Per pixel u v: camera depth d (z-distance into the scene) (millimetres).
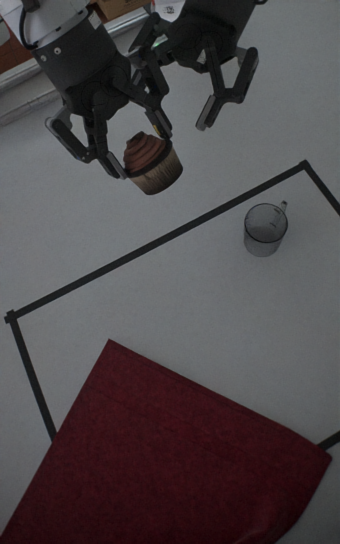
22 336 781
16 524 641
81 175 907
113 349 745
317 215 794
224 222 817
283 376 687
